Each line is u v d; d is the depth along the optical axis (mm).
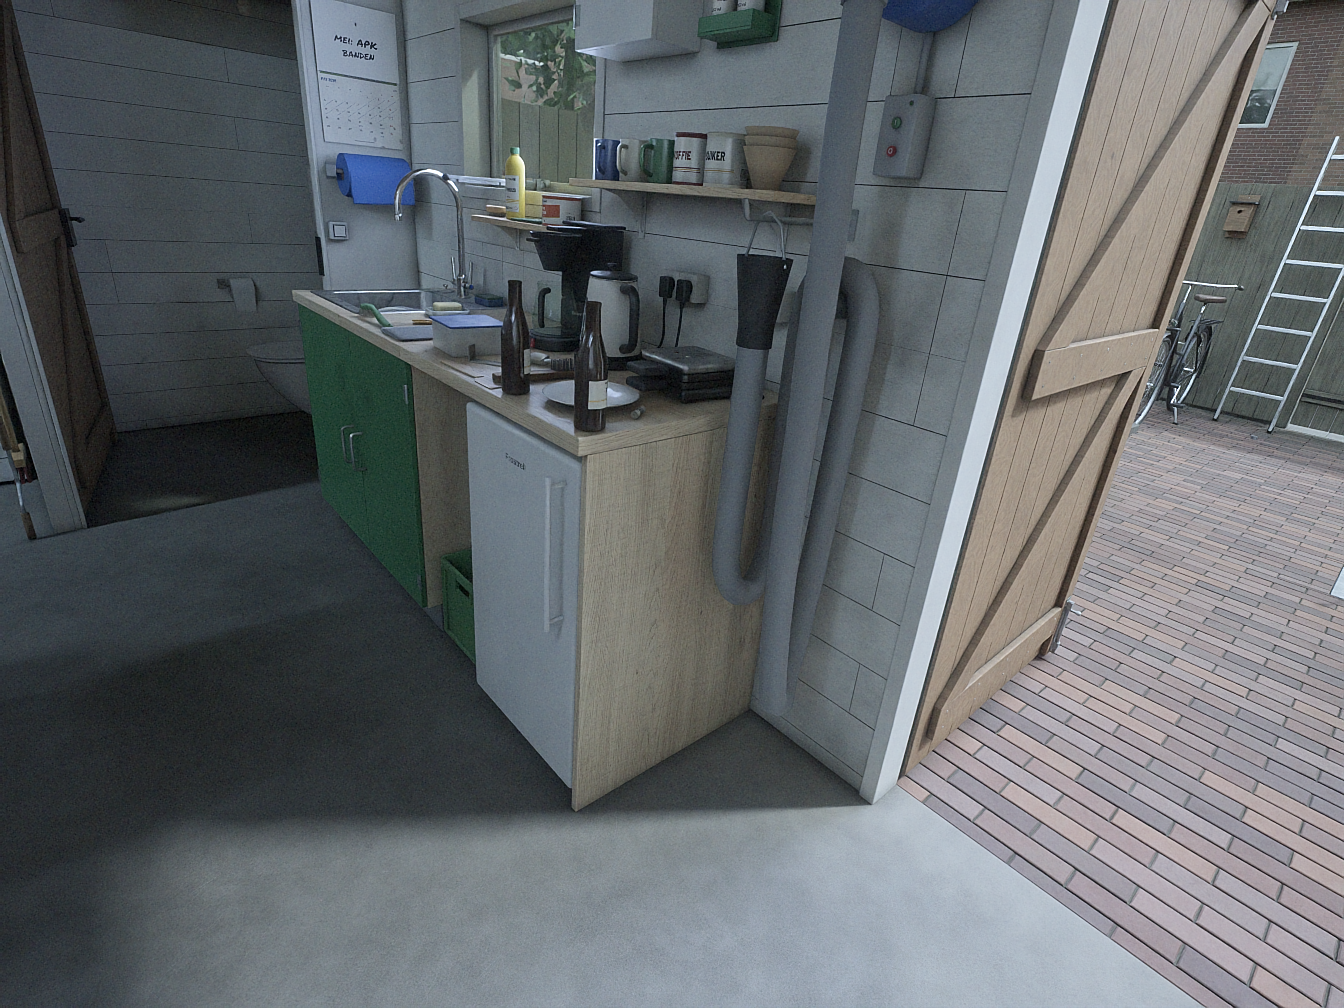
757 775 1700
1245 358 5462
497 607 1658
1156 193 1460
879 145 1243
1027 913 1415
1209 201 1752
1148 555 3099
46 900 1277
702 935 1317
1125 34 1148
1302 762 1908
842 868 1477
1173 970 1330
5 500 2693
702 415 1390
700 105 1620
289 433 3628
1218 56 1471
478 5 2233
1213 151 1689
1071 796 1723
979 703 1971
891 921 1375
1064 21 1040
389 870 1388
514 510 1485
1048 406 1514
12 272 2187
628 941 1295
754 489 1586
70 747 1608
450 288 2765
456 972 1219
